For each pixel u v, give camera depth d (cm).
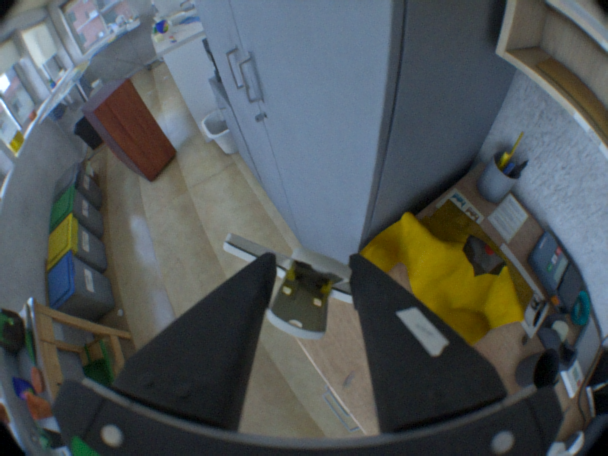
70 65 218.5
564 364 24.6
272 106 50.3
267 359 115.6
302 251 11.0
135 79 309.3
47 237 119.5
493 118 43.2
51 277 99.7
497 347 34.9
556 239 41.0
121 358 101.8
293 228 129.6
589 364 21.4
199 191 170.2
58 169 160.6
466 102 29.9
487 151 53.1
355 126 27.9
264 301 10.3
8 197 78.3
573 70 17.7
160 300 135.0
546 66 16.4
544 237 40.1
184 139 201.0
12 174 84.7
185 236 154.2
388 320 7.9
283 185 89.1
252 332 7.9
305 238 111.5
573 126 25.3
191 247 150.0
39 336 50.0
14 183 87.6
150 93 264.5
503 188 43.9
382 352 6.6
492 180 45.1
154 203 171.0
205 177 175.7
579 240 33.2
